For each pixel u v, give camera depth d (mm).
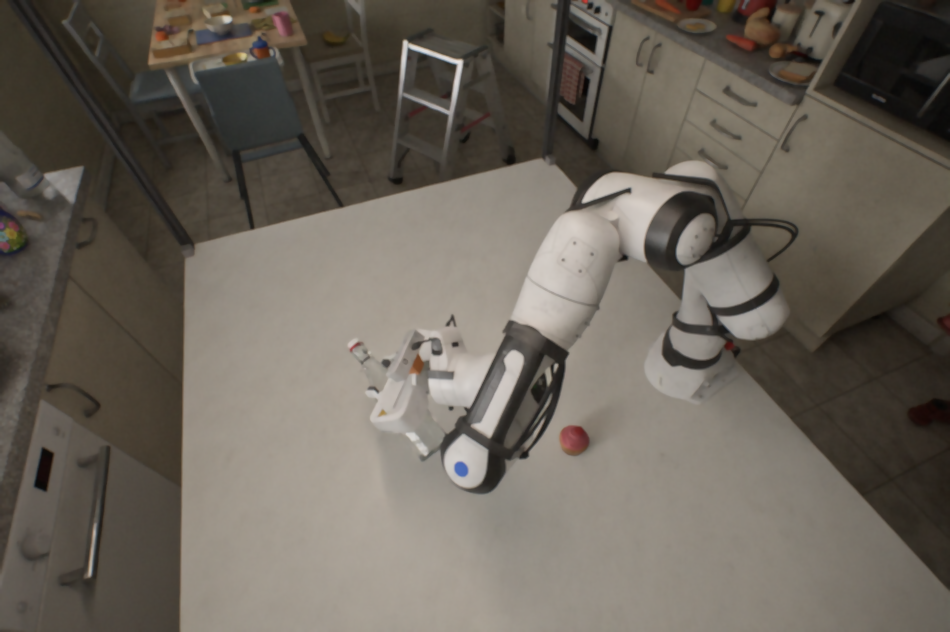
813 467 952
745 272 734
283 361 1145
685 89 2121
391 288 1298
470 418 614
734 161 1993
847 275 1689
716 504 908
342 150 3136
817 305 1837
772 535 870
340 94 3269
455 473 619
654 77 2278
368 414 1048
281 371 1126
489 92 2486
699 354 947
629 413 1038
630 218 588
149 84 2797
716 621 785
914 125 1442
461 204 1540
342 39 3115
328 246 1417
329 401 1071
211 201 2791
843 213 1634
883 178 1484
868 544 857
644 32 2248
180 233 1362
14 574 781
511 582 828
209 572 847
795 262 1869
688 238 550
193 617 802
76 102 2866
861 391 1883
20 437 857
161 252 2503
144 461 1294
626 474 949
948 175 1328
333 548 869
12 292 1077
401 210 1525
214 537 885
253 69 1928
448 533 883
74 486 985
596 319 1213
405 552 863
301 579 837
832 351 2011
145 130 2806
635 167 2628
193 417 1051
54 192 1331
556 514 901
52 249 1172
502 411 596
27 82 2405
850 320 1850
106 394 1223
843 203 1623
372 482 948
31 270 1123
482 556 856
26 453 858
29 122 2306
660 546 861
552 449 987
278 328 1213
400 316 1232
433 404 1061
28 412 894
